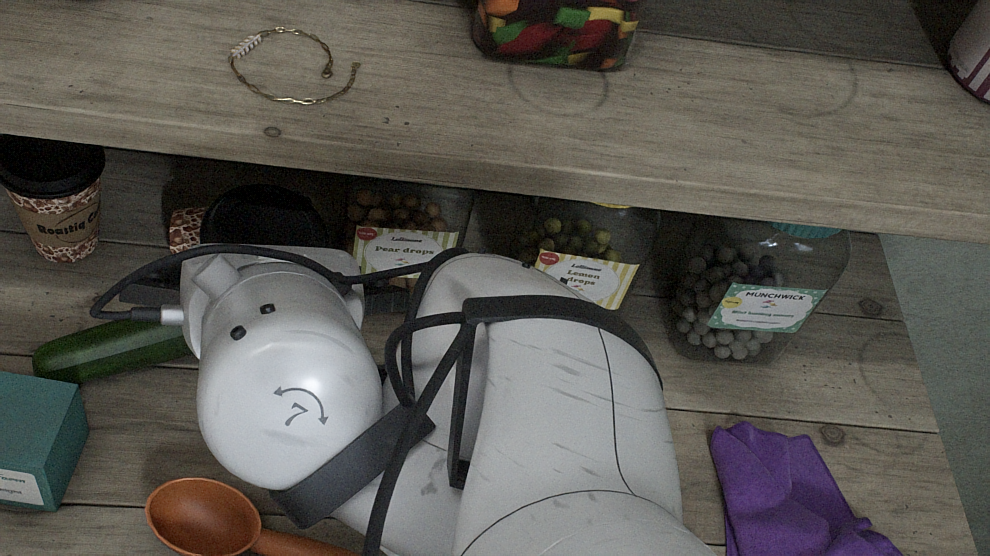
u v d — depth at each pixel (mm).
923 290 1232
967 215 680
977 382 1394
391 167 639
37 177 848
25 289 921
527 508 320
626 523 302
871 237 1138
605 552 287
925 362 1355
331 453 425
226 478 850
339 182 1055
